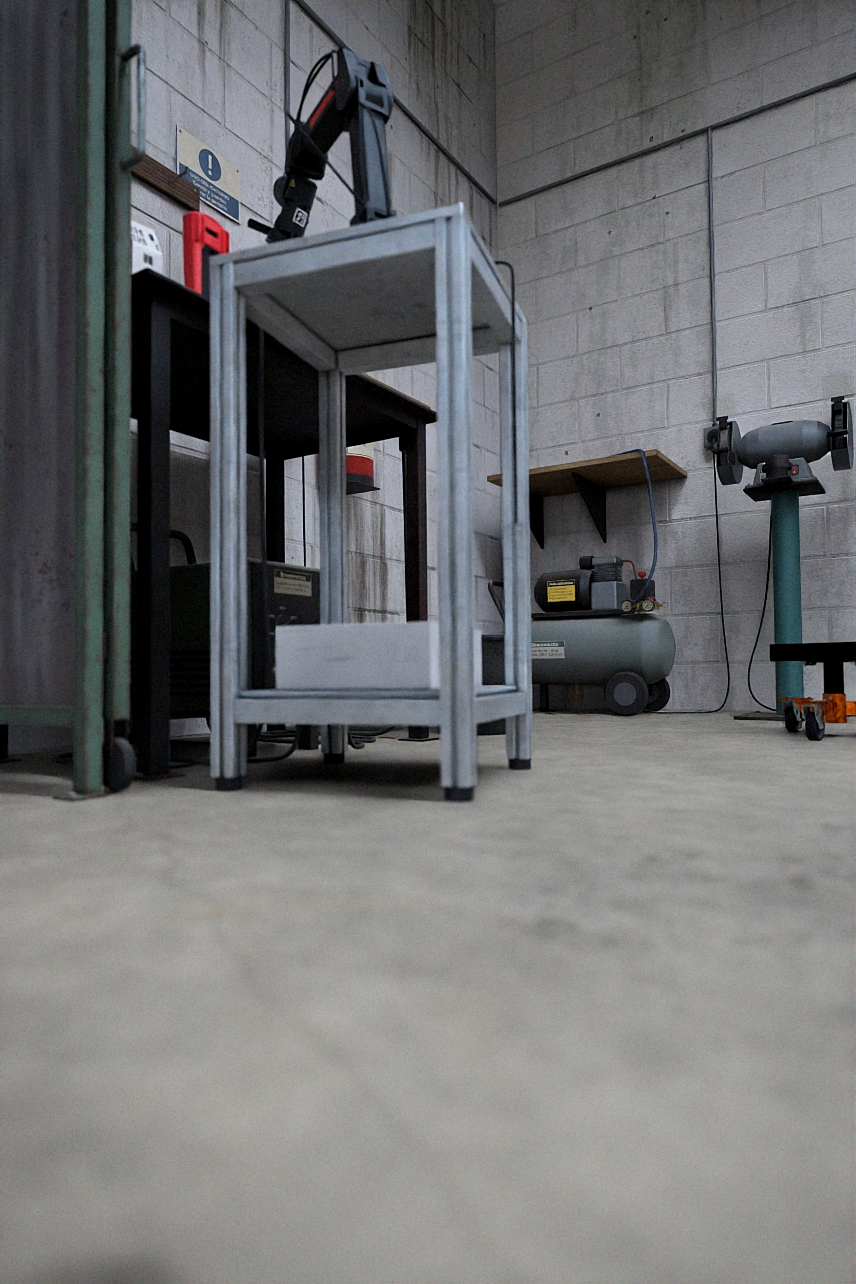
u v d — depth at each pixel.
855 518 3.010
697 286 3.347
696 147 3.364
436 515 3.339
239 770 1.226
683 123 3.395
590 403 3.592
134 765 1.177
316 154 1.597
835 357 3.060
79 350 1.178
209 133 2.337
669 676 3.373
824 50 3.106
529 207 3.778
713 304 3.293
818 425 2.748
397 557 3.090
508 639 1.435
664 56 3.446
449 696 1.090
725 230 3.291
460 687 1.085
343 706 1.146
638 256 3.488
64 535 1.210
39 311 1.261
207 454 2.301
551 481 3.391
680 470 3.259
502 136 3.866
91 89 1.186
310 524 2.668
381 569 2.999
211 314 1.238
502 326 1.380
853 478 3.017
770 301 3.190
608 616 3.187
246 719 1.199
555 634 3.230
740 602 3.226
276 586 1.723
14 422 1.294
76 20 1.232
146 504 1.374
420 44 3.330
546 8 3.755
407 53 3.244
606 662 3.108
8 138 1.315
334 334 1.496
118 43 1.216
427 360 1.527
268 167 2.546
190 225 1.466
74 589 1.171
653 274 3.450
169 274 2.204
